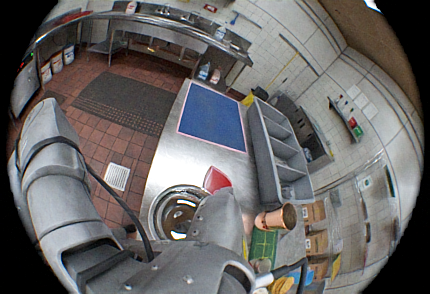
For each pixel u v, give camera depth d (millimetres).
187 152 387
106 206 729
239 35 1728
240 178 429
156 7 1219
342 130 1502
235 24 1584
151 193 272
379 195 575
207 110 538
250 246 298
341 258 641
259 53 1983
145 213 238
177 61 2167
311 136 1684
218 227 72
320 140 1470
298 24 1345
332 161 1569
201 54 1520
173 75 2138
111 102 1233
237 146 505
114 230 332
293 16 1246
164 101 1684
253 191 424
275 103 2757
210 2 1264
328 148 1601
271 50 1896
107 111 1153
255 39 1772
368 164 920
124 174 966
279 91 2596
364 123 1085
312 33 1391
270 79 2399
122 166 994
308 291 135
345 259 564
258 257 280
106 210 713
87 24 937
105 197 763
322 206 1353
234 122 584
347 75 1395
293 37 1587
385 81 540
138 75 1717
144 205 248
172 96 1808
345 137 1426
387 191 449
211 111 547
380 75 623
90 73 1220
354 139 1220
